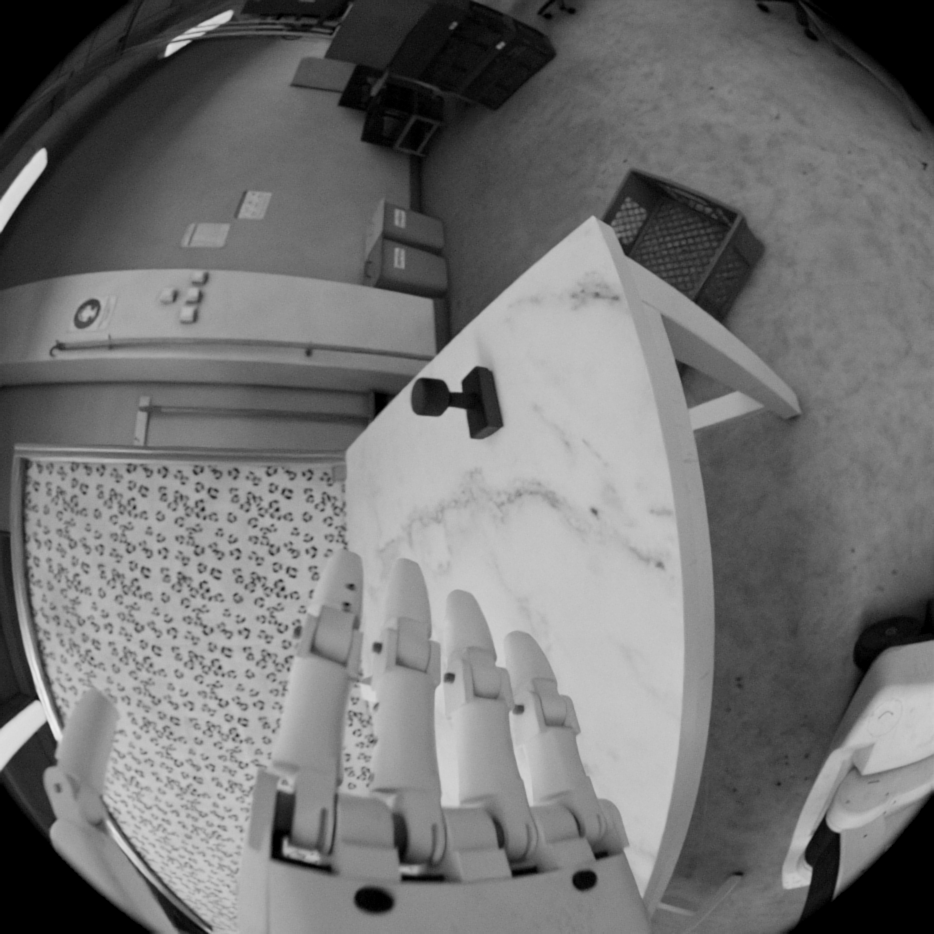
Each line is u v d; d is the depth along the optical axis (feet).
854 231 1.271
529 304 0.916
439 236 6.923
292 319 5.164
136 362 3.866
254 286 4.906
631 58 2.545
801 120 1.196
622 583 0.664
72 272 3.518
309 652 0.239
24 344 2.407
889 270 1.087
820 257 1.638
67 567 1.343
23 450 1.181
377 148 8.082
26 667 3.950
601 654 0.688
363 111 8.216
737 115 1.785
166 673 1.593
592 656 0.708
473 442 1.135
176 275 4.194
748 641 2.215
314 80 7.058
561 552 0.811
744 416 1.926
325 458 2.485
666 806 0.455
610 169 3.354
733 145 1.984
